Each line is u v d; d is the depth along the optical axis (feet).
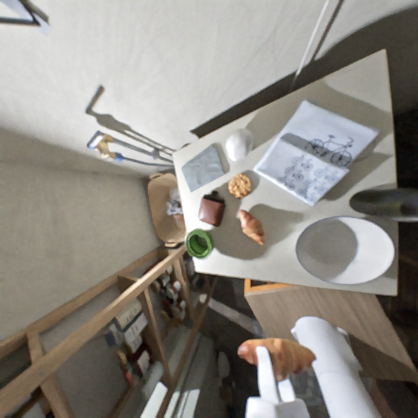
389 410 2.337
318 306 1.266
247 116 1.018
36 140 1.096
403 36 0.778
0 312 1.127
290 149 0.878
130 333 1.601
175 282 2.732
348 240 0.825
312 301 1.286
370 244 0.736
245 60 0.803
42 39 0.514
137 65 0.710
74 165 1.720
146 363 1.816
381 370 1.078
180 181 1.483
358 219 0.704
